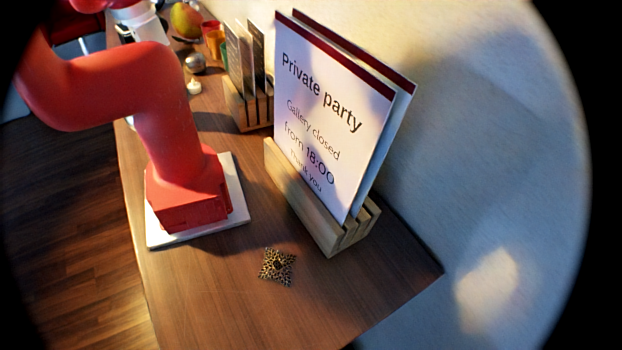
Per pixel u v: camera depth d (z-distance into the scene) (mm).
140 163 550
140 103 286
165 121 318
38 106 224
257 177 543
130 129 615
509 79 256
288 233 467
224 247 444
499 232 330
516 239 309
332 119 303
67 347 1010
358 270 431
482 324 402
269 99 587
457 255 411
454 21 284
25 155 1712
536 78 230
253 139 613
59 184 1571
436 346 539
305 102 341
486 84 281
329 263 436
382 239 469
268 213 490
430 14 307
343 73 256
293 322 377
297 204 465
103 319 1115
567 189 234
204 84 747
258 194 516
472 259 385
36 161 1682
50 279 1195
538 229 278
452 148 355
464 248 393
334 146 321
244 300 392
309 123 353
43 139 1823
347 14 435
